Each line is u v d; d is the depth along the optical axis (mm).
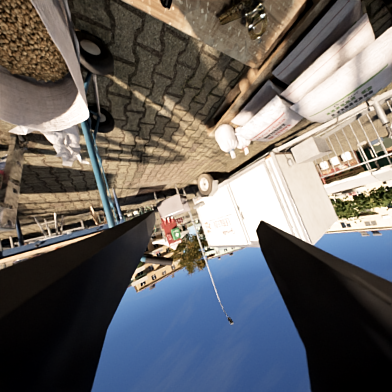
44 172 1544
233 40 262
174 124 1500
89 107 1012
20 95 401
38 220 2864
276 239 71
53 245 1948
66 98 449
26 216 2475
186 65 981
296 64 968
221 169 3701
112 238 52
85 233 2182
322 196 2671
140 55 841
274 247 72
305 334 55
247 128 1334
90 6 618
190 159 2473
